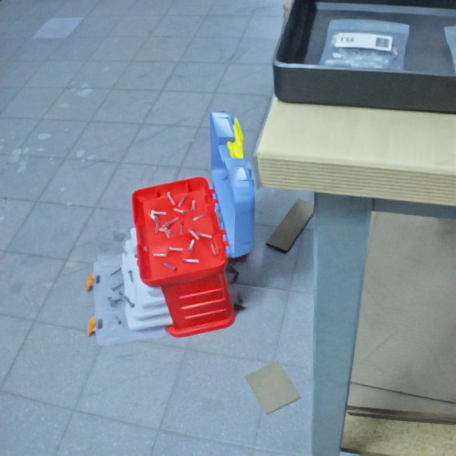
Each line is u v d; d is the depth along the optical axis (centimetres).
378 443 80.6
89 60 221.0
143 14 245.6
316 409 62.8
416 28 40.4
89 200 162.6
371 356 86.5
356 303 46.0
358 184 32.5
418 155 31.1
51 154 180.0
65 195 165.2
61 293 139.6
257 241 145.5
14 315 136.0
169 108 190.9
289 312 129.6
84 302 137.0
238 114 184.5
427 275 96.1
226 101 190.4
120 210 158.4
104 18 247.5
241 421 112.2
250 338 125.7
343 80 33.1
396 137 32.3
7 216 161.5
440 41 38.8
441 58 37.2
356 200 37.5
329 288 45.4
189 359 123.4
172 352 125.0
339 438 67.8
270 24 226.6
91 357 125.8
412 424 82.0
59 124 191.5
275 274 137.6
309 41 40.1
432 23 40.8
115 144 179.9
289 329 126.4
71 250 149.5
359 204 37.7
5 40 245.3
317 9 43.7
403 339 88.0
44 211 161.3
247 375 118.9
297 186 33.7
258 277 137.5
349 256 41.9
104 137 183.2
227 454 107.5
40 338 130.6
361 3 42.9
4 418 116.3
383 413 82.2
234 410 114.0
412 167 30.7
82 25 245.2
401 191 32.1
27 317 135.2
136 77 207.5
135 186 164.8
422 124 33.0
